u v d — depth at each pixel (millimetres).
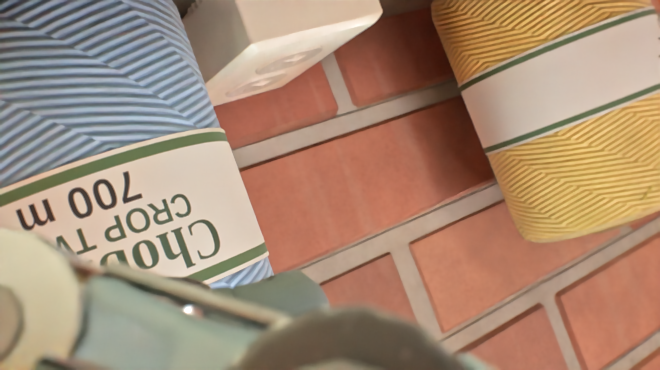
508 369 578
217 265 264
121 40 261
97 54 254
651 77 470
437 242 569
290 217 509
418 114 583
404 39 590
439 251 569
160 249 252
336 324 64
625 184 465
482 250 590
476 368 67
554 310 619
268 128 512
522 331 592
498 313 589
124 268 81
